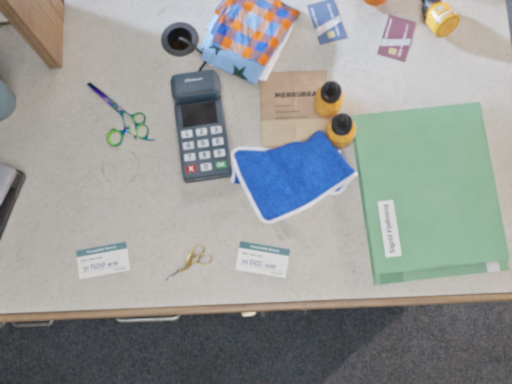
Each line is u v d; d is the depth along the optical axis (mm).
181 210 913
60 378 1580
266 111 939
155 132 937
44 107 945
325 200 916
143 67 958
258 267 895
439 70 957
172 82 897
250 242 903
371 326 1606
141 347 1595
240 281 892
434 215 902
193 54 963
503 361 1588
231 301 886
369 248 901
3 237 905
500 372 1583
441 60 961
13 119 941
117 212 912
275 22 936
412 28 970
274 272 893
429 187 910
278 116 937
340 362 1588
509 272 894
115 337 1601
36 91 950
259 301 886
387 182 912
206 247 902
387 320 1609
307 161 895
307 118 937
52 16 920
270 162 916
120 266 895
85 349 1594
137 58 961
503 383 1577
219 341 1598
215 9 956
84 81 954
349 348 1595
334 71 957
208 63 960
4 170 880
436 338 1600
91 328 1605
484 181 912
